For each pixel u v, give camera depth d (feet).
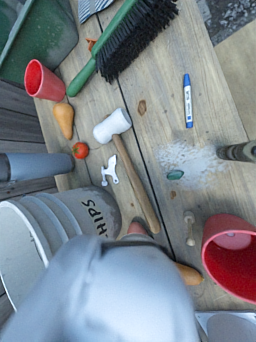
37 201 0.779
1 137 1.567
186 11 0.832
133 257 0.310
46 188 1.848
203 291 0.946
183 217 0.967
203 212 0.896
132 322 0.223
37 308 0.244
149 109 1.017
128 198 1.199
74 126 1.481
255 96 2.449
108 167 1.237
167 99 0.943
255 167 0.739
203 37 0.801
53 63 1.450
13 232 1.044
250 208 0.767
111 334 0.225
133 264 0.291
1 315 1.165
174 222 1.005
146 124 1.042
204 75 0.817
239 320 0.817
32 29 1.087
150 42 0.964
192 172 0.903
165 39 0.910
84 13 1.191
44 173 1.218
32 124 1.952
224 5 2.568
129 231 1.055
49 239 0.624
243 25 2.446
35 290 0.273
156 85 0.972
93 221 0.903
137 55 1.024
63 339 0.250
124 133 1.153
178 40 0.871
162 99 0.960
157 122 0.996
